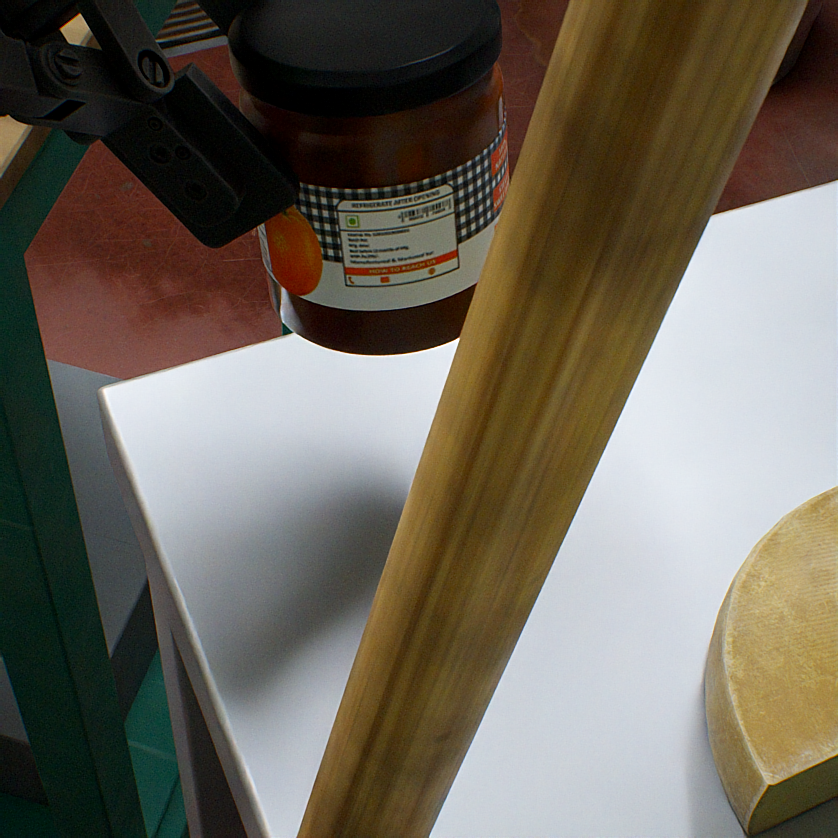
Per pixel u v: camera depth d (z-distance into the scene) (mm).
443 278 416
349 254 408
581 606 465
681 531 481
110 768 976
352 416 499
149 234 1752
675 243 188
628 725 444
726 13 163
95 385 1317
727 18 163
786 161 1864
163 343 1667
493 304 202
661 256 189
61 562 797
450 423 219
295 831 422
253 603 460
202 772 637
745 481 493
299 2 410
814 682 421
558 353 199
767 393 512
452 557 232
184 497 479
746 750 409
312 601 461
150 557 487
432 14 399
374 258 407
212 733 464
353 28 397
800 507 454
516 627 249
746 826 419
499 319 202
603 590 468
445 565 234
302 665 450
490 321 204
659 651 458
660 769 437
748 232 552
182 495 480
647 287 192
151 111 381
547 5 2000
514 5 1996
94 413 1301
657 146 175
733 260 544
